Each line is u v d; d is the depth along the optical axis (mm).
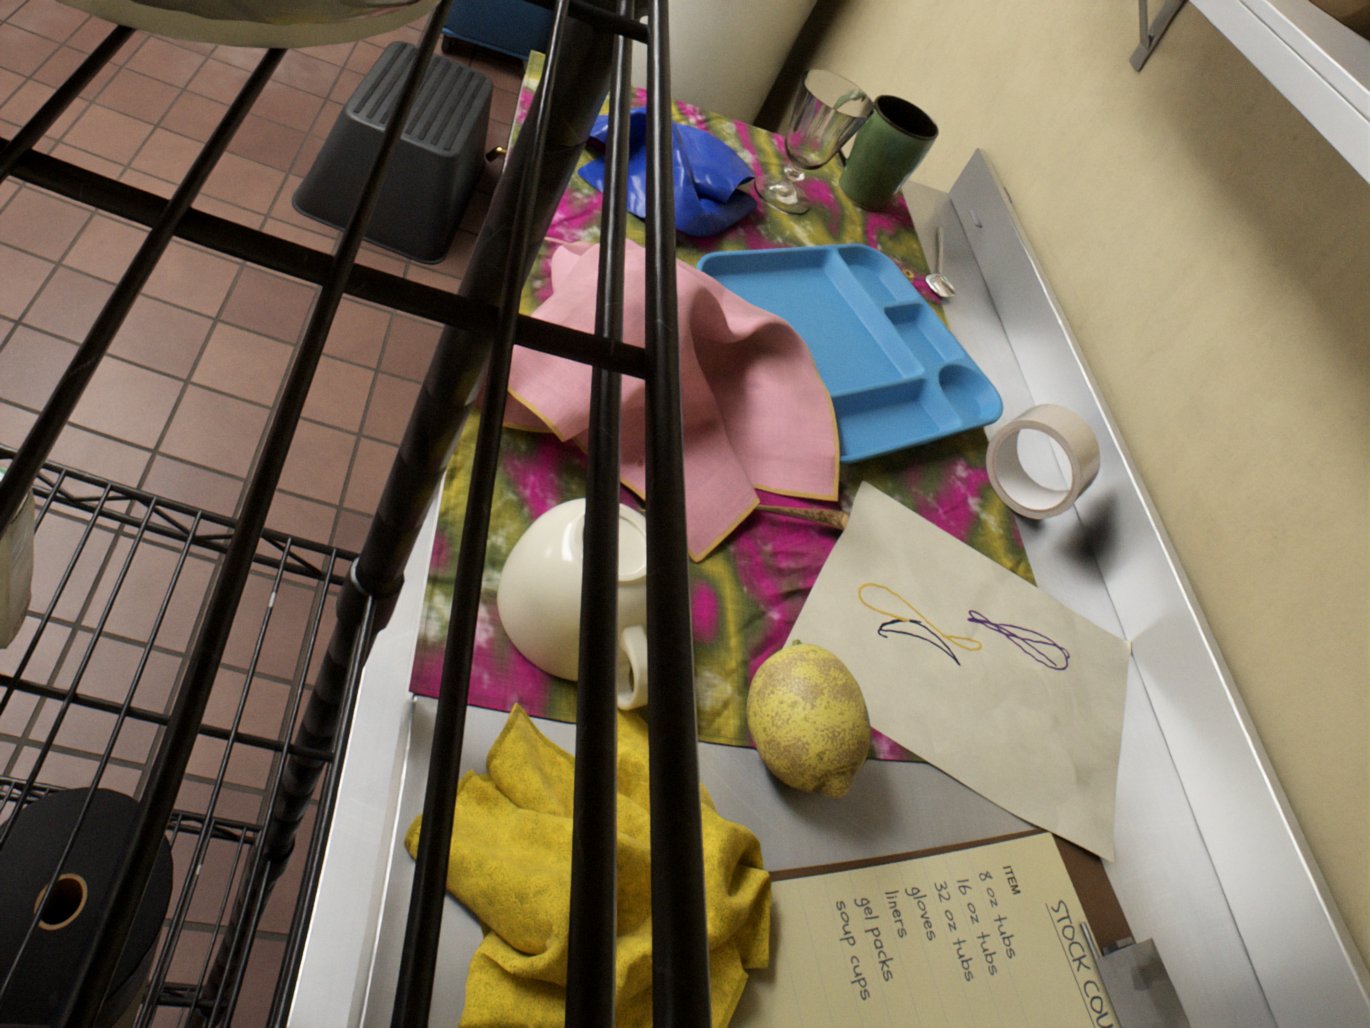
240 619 1261
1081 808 613
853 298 1046
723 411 831
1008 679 696
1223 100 951
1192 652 707
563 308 749
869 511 801
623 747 522
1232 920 572
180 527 478
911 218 1263
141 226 1786
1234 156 910
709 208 1049
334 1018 795
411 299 142
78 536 1243
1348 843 542
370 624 465
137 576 1239
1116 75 1134
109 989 408
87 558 1223
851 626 690
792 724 542
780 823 536
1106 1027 483
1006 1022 468
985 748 633
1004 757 631
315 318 126
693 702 102
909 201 1302
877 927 493
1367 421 669
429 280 2036
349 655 507
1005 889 539
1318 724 598
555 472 708
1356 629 605
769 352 898
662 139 203
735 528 731
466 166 2176
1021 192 1233
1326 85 493
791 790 558
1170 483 829
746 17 1942
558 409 698
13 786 596
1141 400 906
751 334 897
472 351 409
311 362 120
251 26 162
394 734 1060
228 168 2033
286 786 584
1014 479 893
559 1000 396
